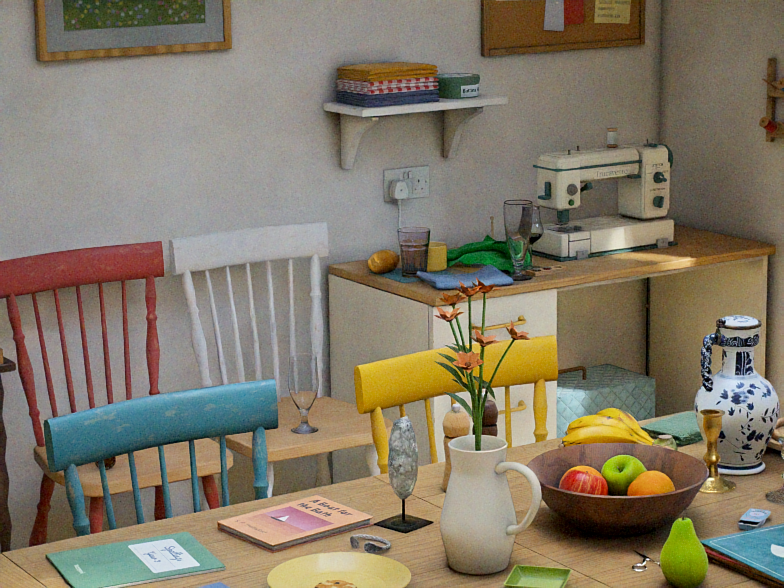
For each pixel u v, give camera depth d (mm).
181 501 5065
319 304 4993
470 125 5362
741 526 3046
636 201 5318
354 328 5078
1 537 4315
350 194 5187
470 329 2834
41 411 4804
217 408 3375
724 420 3283
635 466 3097
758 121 5374
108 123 4770
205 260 4840
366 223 5231
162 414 3327
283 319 5140
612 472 3108
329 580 2817
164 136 4859
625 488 3091
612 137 5286
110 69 4748
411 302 4825
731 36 5423
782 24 5247
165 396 3332
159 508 4812
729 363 3308
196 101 4891
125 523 4986
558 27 5453
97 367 4867
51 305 4770
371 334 5009
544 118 5497
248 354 5099
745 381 3297
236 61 4933
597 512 2955
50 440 3184
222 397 3378
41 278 4608
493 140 5413
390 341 4933
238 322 5066
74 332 4816
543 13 5420
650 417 5555
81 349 4834
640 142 5391
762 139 5369
